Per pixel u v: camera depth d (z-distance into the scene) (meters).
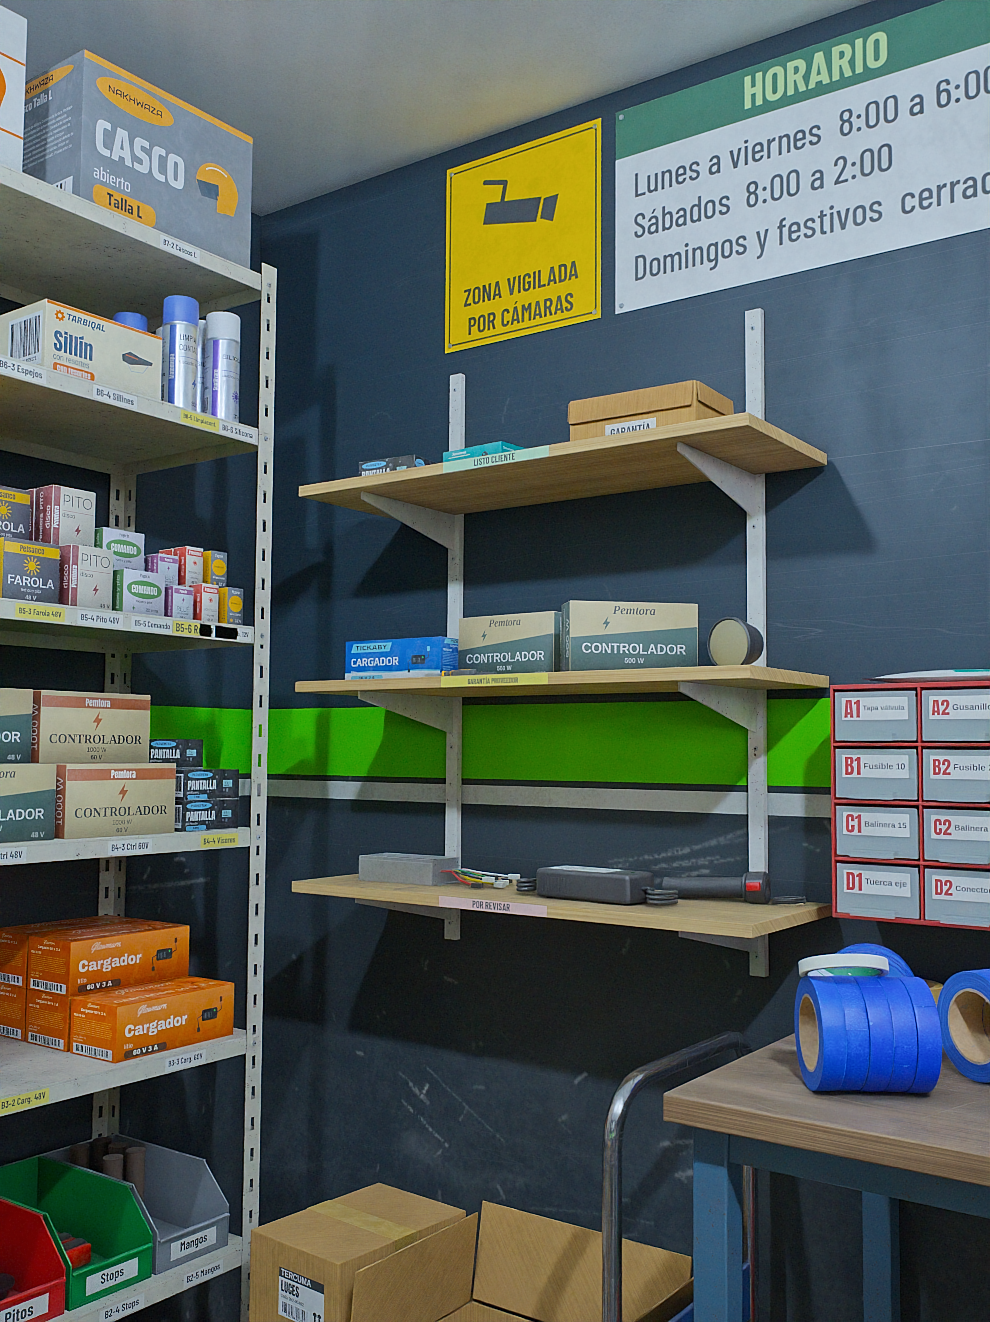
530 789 2.194
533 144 2.270
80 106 1.881
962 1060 1.400
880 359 1.867
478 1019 2.231
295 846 2.524
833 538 1.894
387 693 2.140
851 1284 1.812
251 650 2.630
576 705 2.148
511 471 1.947
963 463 1.787
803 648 1.912
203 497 2.537
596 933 2.098
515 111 2.245
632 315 2.128
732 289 2.019
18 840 1.747
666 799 2.035
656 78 2.127
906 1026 1.291
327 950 2.456
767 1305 1.885
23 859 1.727
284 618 2.581
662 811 2.038
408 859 2.081
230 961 2.554
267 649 2.114
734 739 1.970
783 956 1.902
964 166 1.808
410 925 2.336
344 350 2.524
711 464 1.834
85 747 1.917
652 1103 2.018
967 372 1.791
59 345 1.829
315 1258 1.825
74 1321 1.770
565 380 2.201
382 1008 2.364
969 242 1.800
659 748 2.048
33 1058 1.892
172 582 2.033
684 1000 1.995
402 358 2.431
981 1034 1.432
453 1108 2.252
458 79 2.139
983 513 1.766
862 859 1.676
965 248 1.803
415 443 2.398
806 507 1.923
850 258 1.902
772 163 1.988
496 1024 2.207
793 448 1.788
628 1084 1.544
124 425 2.086
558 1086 2.124
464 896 1.905
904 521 1.832
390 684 2.004
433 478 2.001
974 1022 1.435
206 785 2.026
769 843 1.926
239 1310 2.541
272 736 2.581
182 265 2.087
